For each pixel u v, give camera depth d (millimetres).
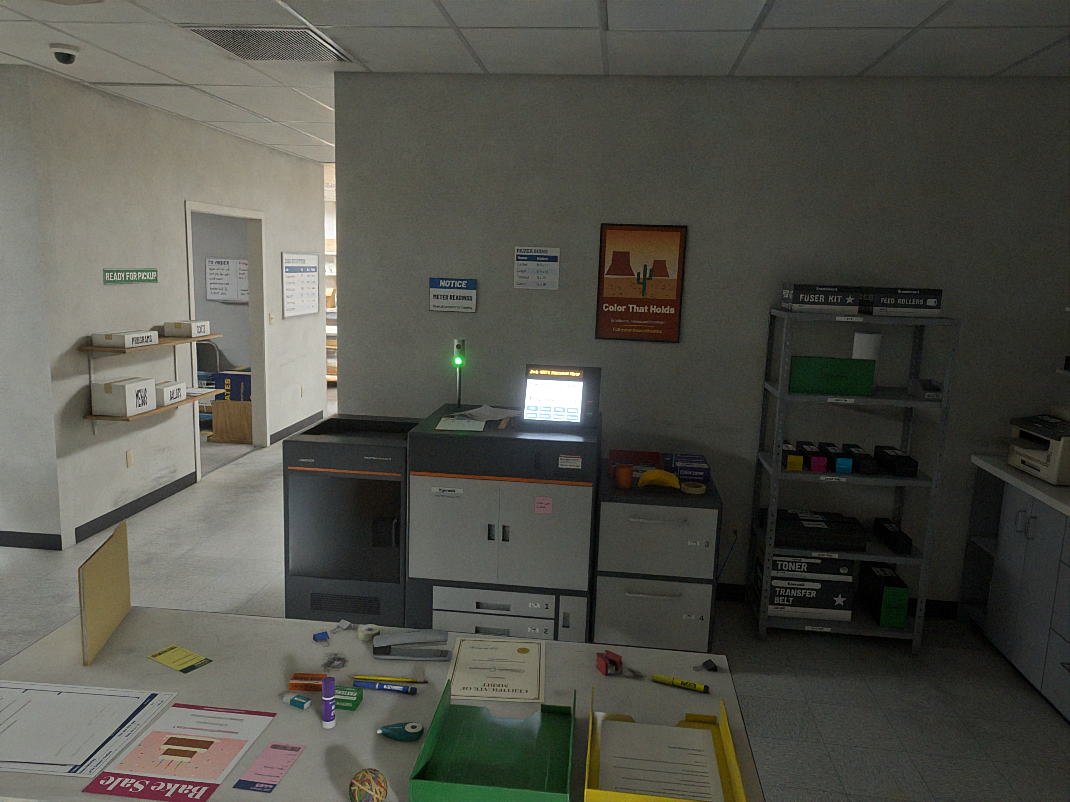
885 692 3583
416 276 4385
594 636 3738
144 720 1594
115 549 1961
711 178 4130
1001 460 4084
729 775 1478
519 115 4183
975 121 3953
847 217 4090
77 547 4962
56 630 1955
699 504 3578
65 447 4879
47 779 1415
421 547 3727
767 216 4131
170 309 5918
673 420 4361
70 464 4932
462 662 1858
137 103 5410
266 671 1792
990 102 3932
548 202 4241
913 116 3979
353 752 1512
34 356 4712
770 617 4064
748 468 4360
